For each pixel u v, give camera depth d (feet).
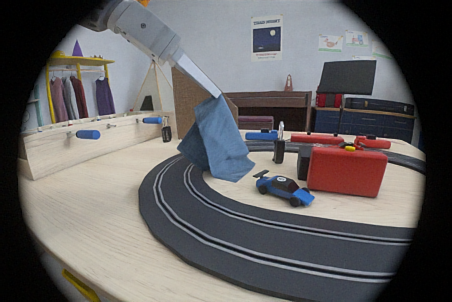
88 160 1.686
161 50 0.844
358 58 6.347
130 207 0.895
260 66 7.837
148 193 0.979
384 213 0.762
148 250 0.626
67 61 5.018
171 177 1.180
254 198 0.953
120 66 7.888
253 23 7.262
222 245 0.622
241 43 7.747
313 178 0.980
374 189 0.877
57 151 1.392
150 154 1.808
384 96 6.454
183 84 2.213
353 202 0.873
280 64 7.523
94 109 7.031
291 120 7.978
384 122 5.748
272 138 2.234
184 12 8.031
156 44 0.826
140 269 0.547
